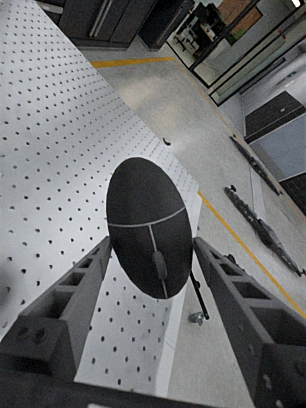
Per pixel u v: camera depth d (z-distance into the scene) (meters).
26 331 0.059
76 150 0.380
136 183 0.120
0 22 0.419
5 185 0.270
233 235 2.326
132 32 2.712
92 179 0.371
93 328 0.254
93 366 0.235
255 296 0.073
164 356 0.298
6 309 0.211
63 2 1.518
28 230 0.261
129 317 0.290
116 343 0.262
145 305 0.315
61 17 1.603
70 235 0.293
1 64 0.366
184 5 3.289
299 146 4.890
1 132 0.303
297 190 5.439
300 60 7.746
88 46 2.199
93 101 0.495
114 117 0.518
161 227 0.109
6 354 0.054
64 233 0.289
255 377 0.055
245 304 0.064
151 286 0.110
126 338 0.273
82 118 0.436
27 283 0.233
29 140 0.326
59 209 0.311
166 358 0.298
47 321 0.062
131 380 0.253
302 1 3.953
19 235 0.252
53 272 0.256
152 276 0.109
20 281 0.230
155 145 0.583
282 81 7.193
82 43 2.077
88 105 0.472
